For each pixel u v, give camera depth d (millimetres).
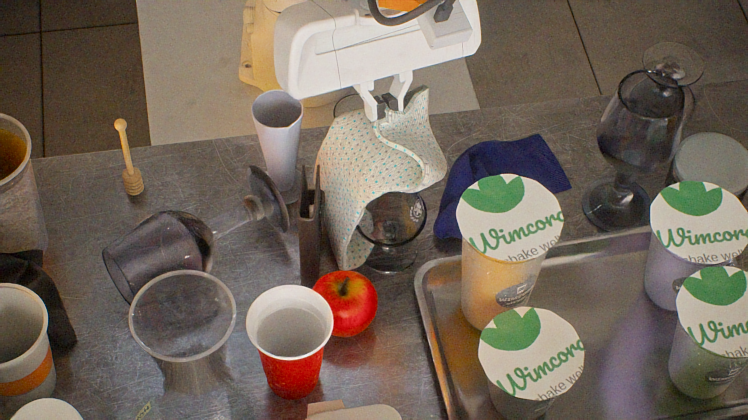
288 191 1302
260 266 1253
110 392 1166
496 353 1100
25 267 1210
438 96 1631
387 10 1077
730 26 2745
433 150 1193
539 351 1103
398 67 1113
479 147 1333
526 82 2625
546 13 2744
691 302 1100
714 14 2764
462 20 971
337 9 1063
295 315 1140
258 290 1237
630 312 1237
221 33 1679
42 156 2461
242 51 1649
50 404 977
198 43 1667
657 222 1149
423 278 1231
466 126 1368
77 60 2608
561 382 1086
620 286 1254
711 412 1158
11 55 2608
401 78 1130
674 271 1165
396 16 964
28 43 2629
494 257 1071
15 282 1205
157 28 1679
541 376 1089
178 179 1311
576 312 1234
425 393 1179
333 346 1204
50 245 1257
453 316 1225
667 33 2724
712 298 1104
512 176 1121
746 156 1285
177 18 1691
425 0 979
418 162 1143
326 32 1056
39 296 1164
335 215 1218
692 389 1165
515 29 2712
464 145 1353
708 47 2705
